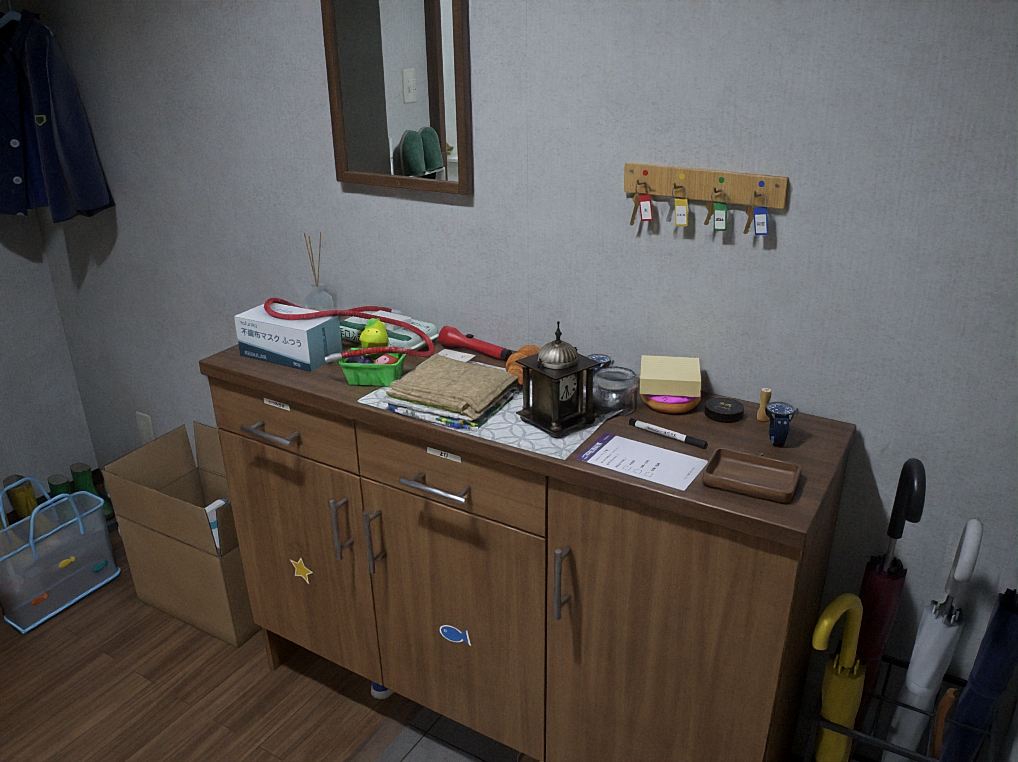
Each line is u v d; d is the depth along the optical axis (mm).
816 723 1327
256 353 1662
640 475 1231
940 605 1303
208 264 2121
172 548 2080
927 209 1204
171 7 1860
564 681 1461
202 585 2076
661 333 1513
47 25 2122
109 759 1780
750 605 1194
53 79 1934
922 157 1182
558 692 1480
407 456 1459
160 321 2326
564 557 1318
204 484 2402
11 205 2210
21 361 2529
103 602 2274
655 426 1351
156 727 1865
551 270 1587
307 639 1858
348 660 1801
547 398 1348
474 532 1441
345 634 1769
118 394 2595
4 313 2452
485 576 1468
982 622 1387
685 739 1360
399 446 1460
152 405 2510
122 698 1946
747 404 1445
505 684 1550
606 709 1432
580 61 1403
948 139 1155
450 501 1444
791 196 1302
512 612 1465
